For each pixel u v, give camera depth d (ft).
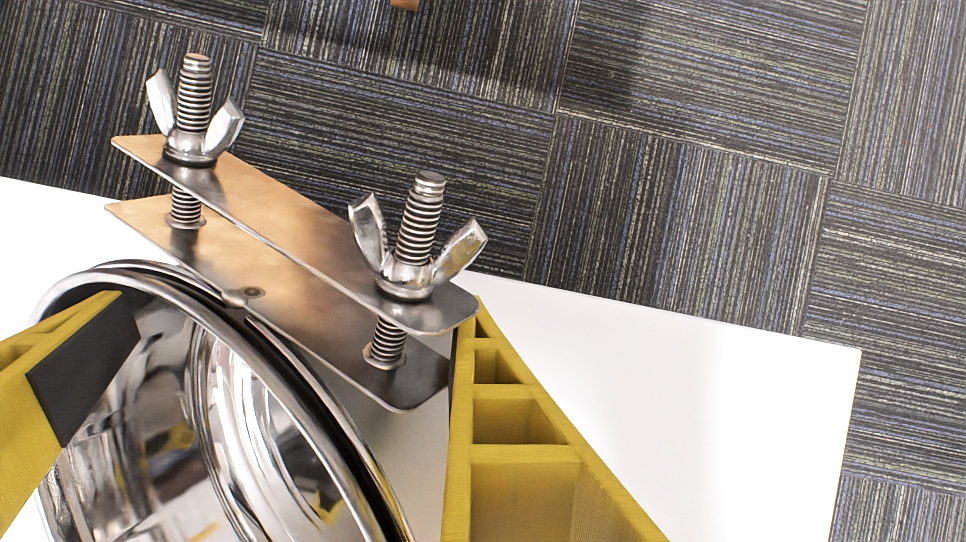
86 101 3.783
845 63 4.157
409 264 0.347
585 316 1.272
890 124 4.173
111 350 0.399
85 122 3.780
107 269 0.433
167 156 0.426
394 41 3.931
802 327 4.101
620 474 1.271
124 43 3.806
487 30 3.977
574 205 4.000
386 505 0.360
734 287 4.071
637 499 1.273
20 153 3.748
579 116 4.013
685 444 1.283
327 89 3.894
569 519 0.291
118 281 0.423
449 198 3.940
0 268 1.188
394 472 0.389
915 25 4.199
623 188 4.026
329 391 0.373
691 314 4.046
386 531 0.364
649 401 1.279
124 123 3.797
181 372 0.725
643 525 0.238
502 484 0.277
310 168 3.877
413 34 3.941
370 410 0.402
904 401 4.145
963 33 4.225
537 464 0.271
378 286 0.352
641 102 4.046
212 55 3.844
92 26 3.793
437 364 0.395
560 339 1.267
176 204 0.448
